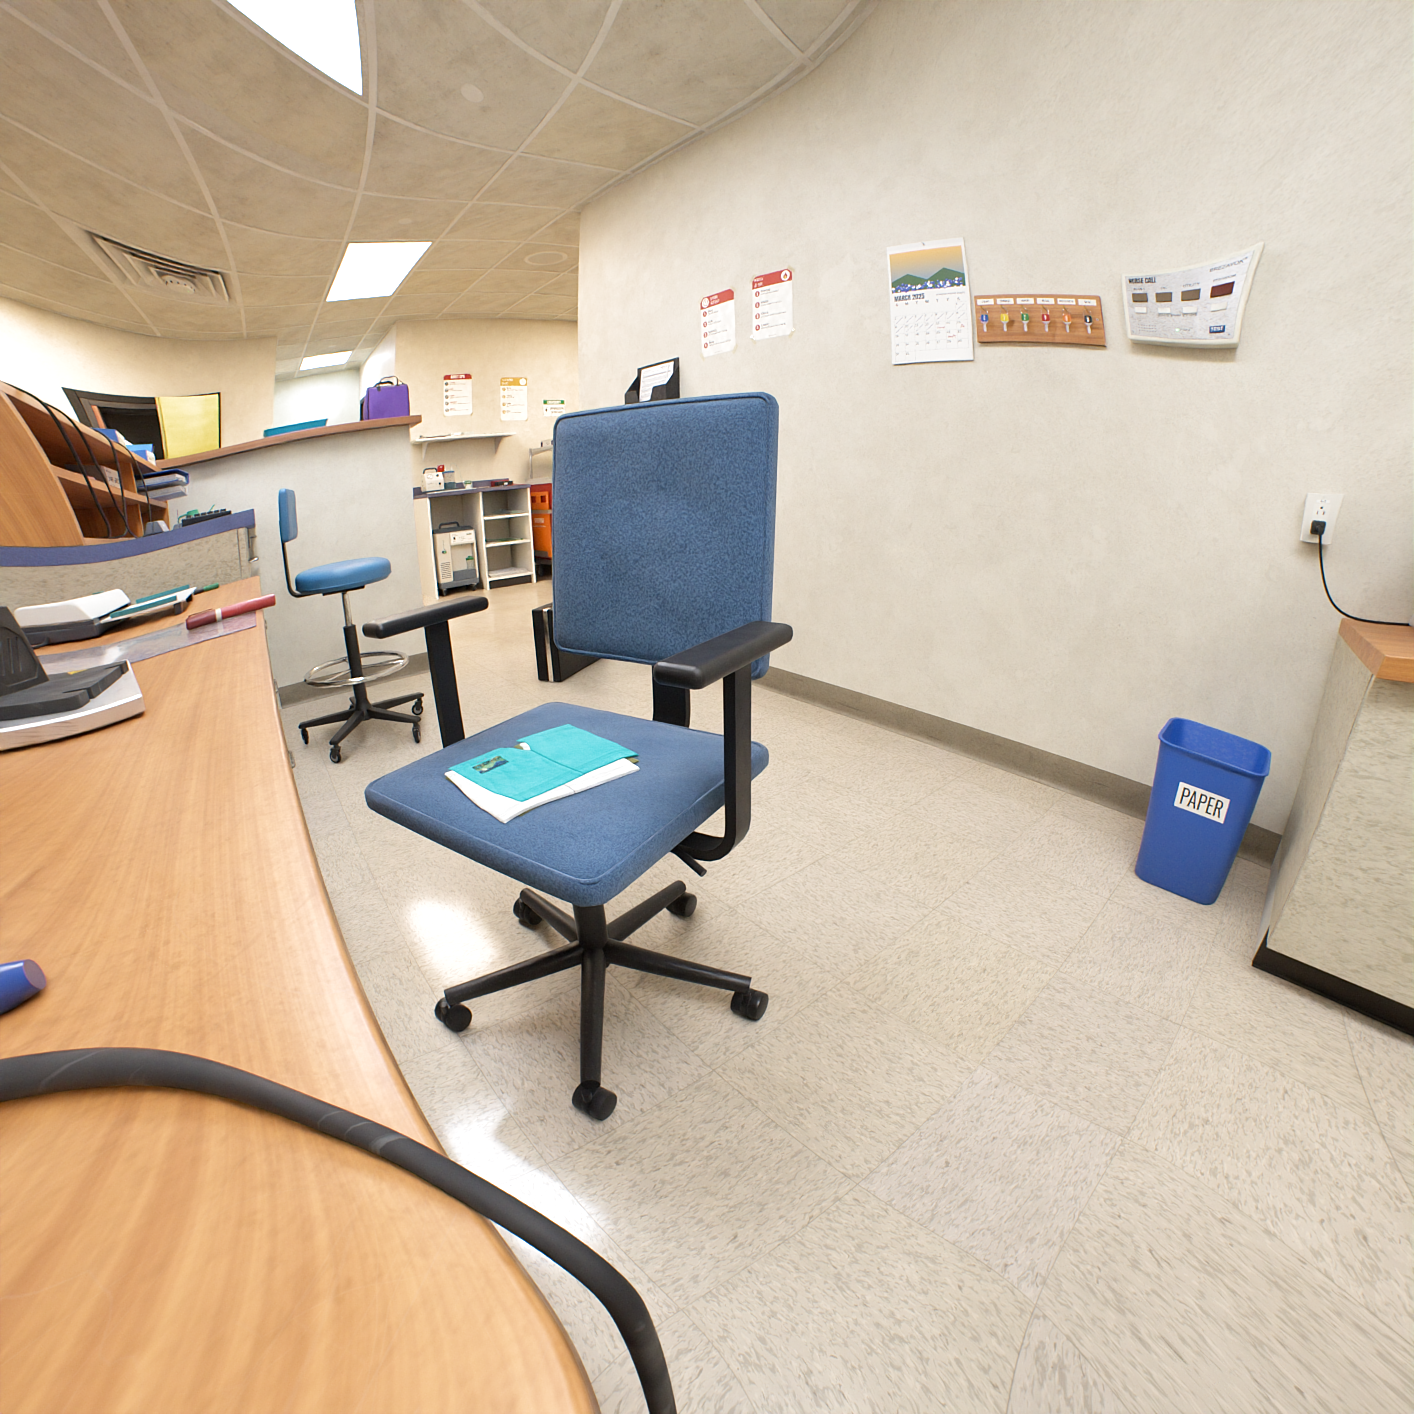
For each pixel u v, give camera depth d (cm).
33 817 18.3
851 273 181.5
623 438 97.5
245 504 219.9
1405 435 86.5
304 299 320.6
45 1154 7.8
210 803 20.5
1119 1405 43.4
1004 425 161.9
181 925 13.4
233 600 81.5
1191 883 118.7
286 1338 5.8
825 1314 50.8
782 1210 67.4
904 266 165.3
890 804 173.2
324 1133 8.6
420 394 488.4
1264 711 121.3
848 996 106.9
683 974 101.8
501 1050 94.3
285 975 12.6
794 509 232.7
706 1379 45.0
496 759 90.2
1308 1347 47.6
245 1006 11.2
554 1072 90.8
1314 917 77.6
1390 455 88.0
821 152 166.5
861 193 164.0
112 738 27.1
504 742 97.8
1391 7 84.2
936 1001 104.0
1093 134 107.7
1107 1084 78.6
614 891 67.5
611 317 286.8
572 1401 5.3
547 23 138.9
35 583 89.2
